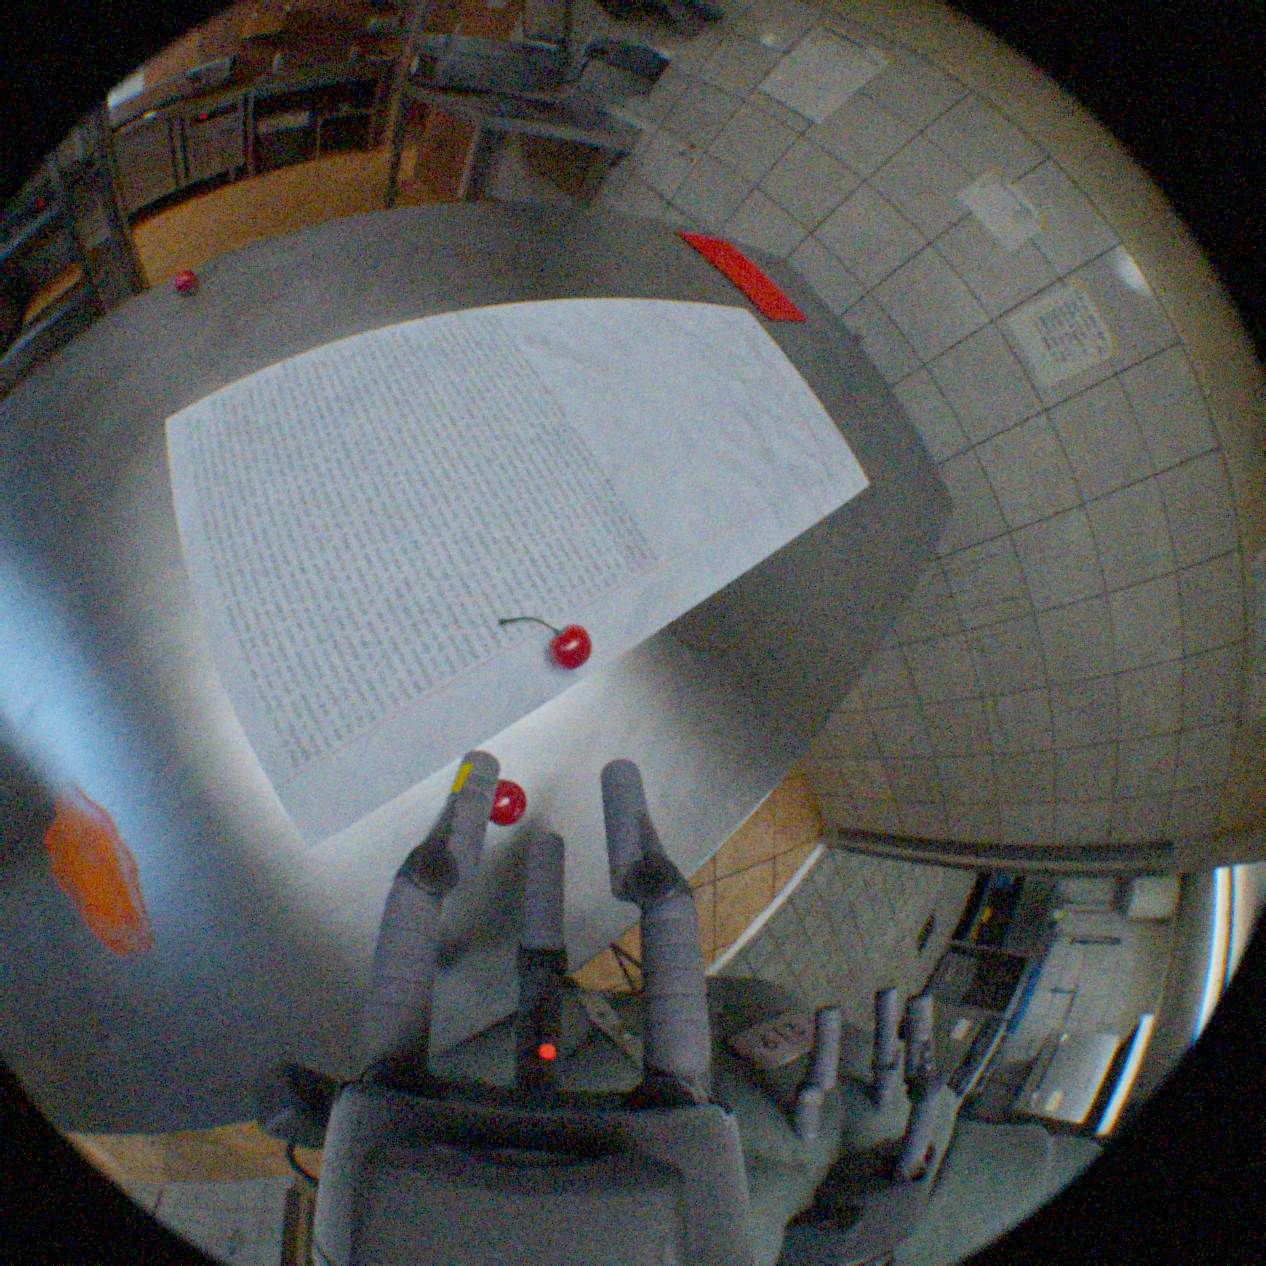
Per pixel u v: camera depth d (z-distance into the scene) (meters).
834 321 0.595
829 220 0.476
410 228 0.253
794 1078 0.121
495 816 0.180
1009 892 1.894
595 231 0.352
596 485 0.263
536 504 0.243
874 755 1.137
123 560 0.134
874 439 0.487
